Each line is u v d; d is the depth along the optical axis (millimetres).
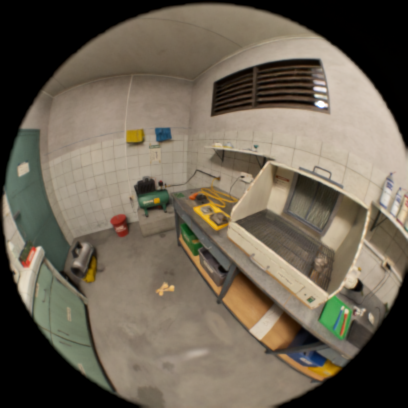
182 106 1502
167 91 1217
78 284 667
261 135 820
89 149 1000
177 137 1763
